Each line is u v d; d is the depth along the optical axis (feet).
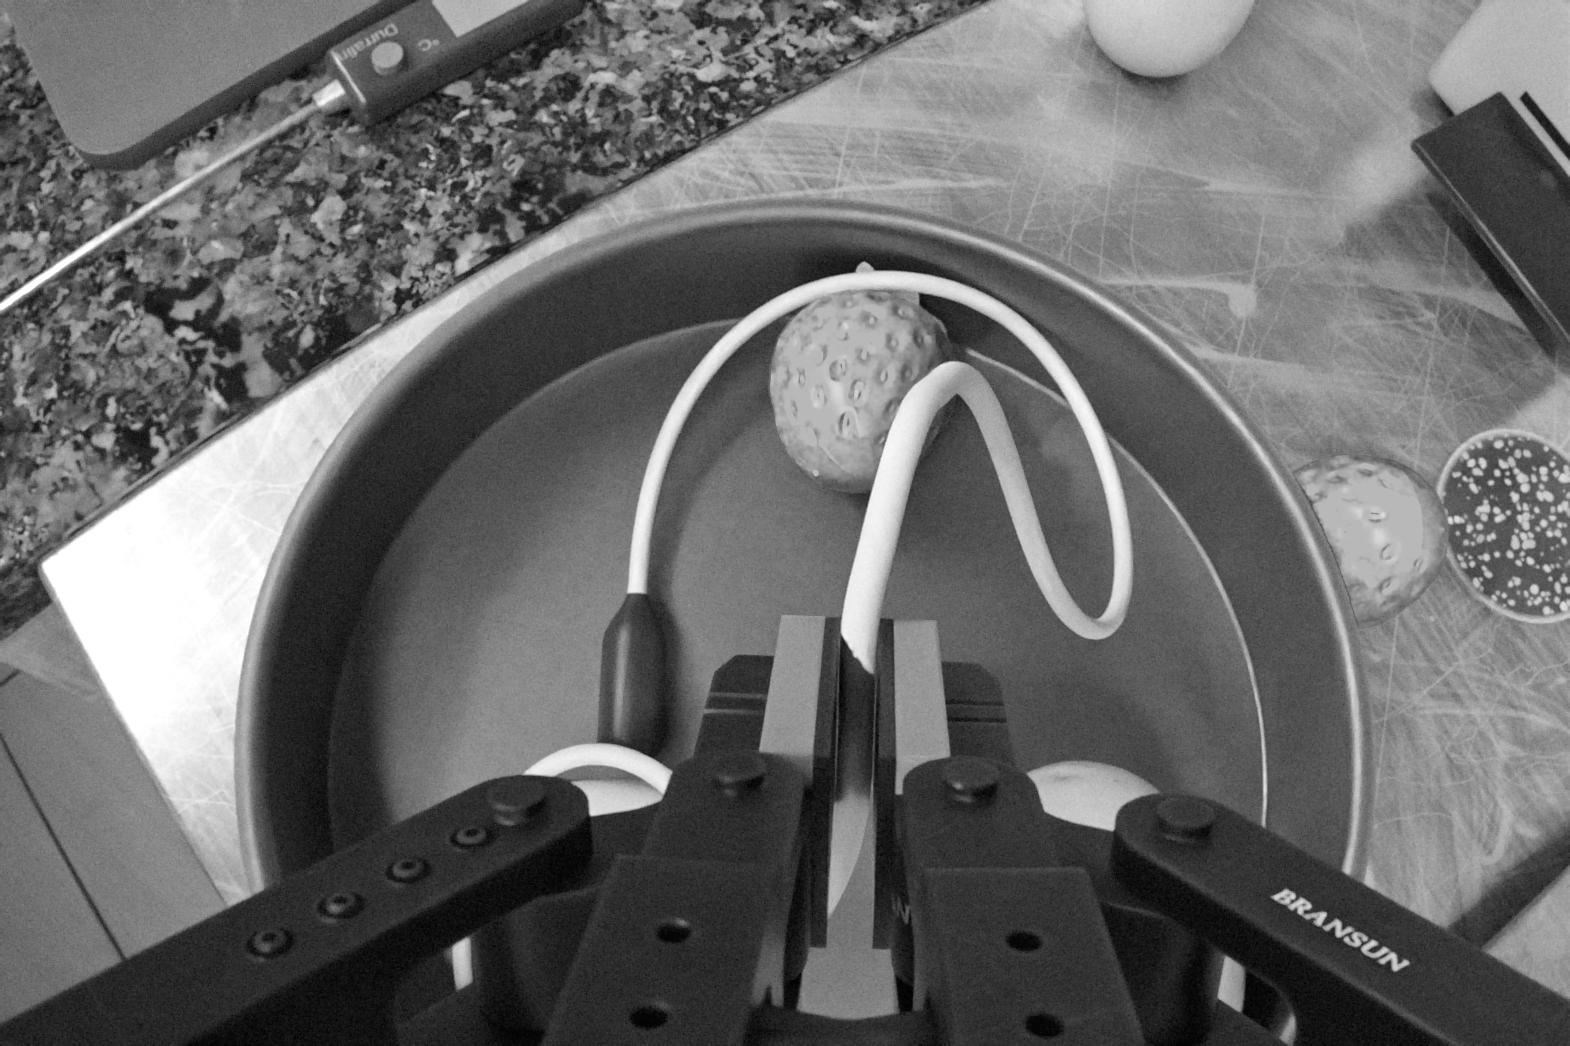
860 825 0.540
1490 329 1.269
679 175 1.150
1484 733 1.190
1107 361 1.075
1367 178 1.275
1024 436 1.158
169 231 1.125
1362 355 1.236
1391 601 1.068
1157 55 1.169
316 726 0.977
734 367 1.124
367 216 1.161
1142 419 1.112
